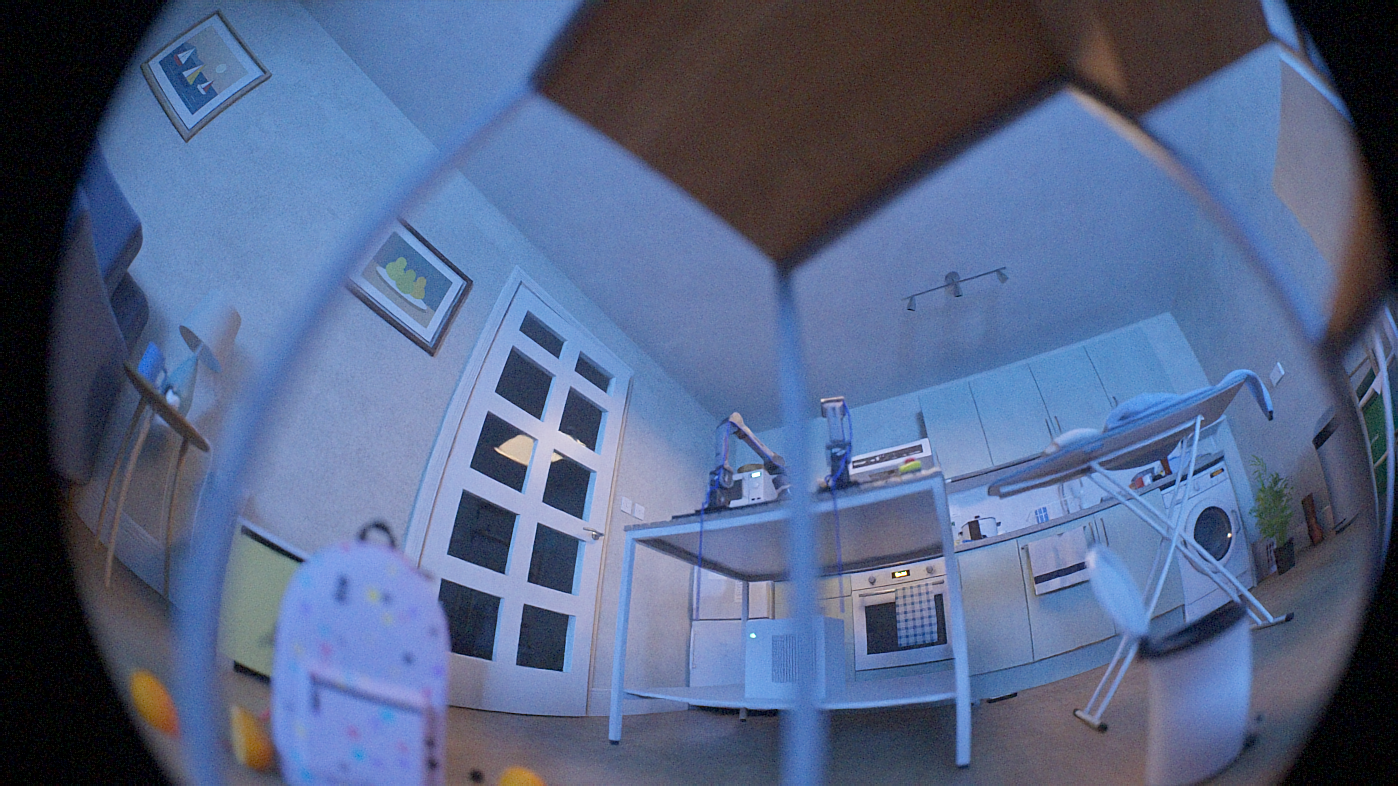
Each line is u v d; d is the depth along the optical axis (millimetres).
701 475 3305
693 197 592
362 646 390
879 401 3492
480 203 1939
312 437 992
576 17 348
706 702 1137
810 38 391
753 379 3292
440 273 1645
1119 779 267
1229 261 1284
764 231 638
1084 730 595
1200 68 153
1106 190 1649
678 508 2908
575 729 1285
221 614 82
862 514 1417
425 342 1530
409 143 1518
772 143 517
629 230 2214
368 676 377
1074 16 221
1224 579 983
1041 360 2572
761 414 3696
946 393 2877
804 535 424
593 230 2207
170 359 467
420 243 1566
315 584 369
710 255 2353
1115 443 955
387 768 295
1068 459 1028
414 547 1242
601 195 2026
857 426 3481
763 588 2502
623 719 1684
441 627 517
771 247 663
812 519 444
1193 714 184
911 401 3336
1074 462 1049
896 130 482
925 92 429
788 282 652
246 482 122
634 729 1470
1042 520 1984
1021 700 1268
